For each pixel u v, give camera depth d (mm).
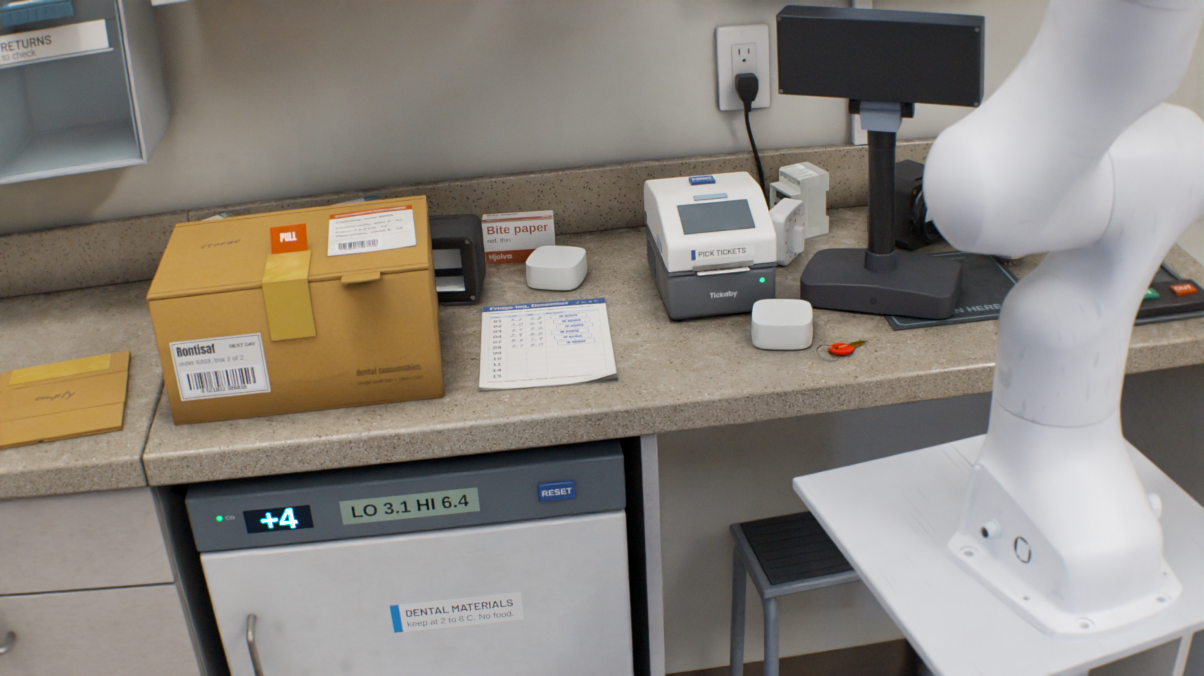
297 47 1730
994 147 952
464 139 1814
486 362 1545
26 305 1778
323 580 1507
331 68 1748
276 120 1769
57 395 1520
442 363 1553
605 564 1542
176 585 1499
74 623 1503
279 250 1463
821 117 1859
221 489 1459
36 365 1610
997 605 1080
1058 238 981
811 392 1463
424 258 1429
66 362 1596
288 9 1706
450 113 1795
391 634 1551
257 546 1480
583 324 1616
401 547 1499
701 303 1598
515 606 1552
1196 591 1066
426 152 1815
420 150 1813
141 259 1808
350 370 1453
